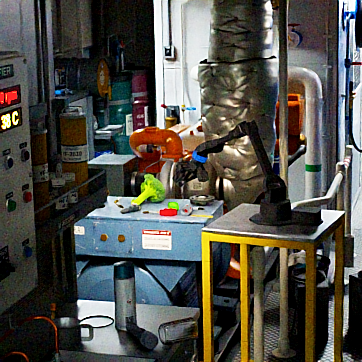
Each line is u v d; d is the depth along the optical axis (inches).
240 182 192.97
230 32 185.88
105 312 118.66
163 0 272.06
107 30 411.87
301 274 203.30
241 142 189.04
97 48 414.63
